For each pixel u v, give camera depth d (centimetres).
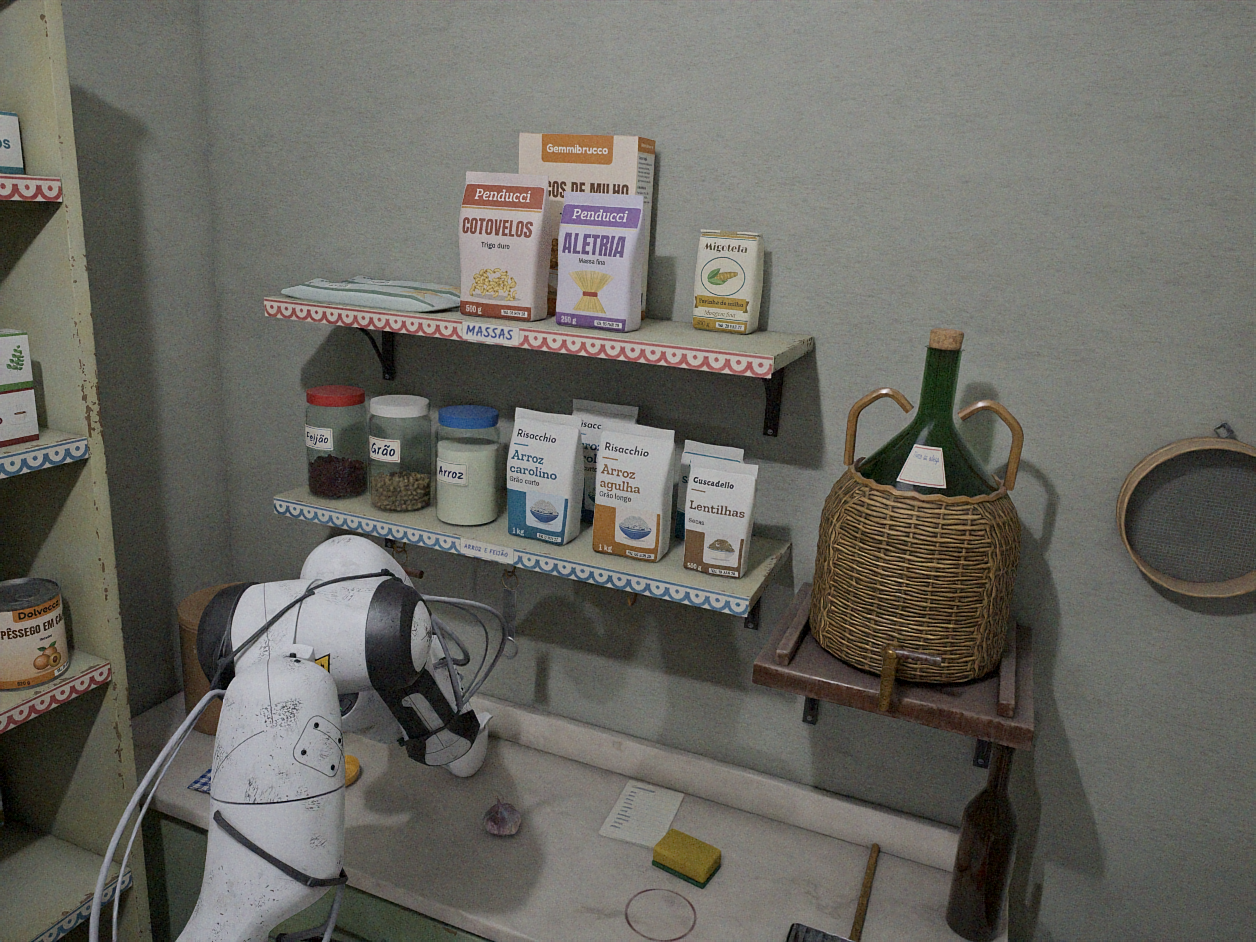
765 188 131.9
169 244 164.3
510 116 144.5
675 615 153.1
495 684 170.9
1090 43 113.0
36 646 117.9
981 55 117.8
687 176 135.8
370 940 137.0
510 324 125.8
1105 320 119.1
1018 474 127.4
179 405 171.7
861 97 124.3
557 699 166.2
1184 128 111.3
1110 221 116.4
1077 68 114.1
